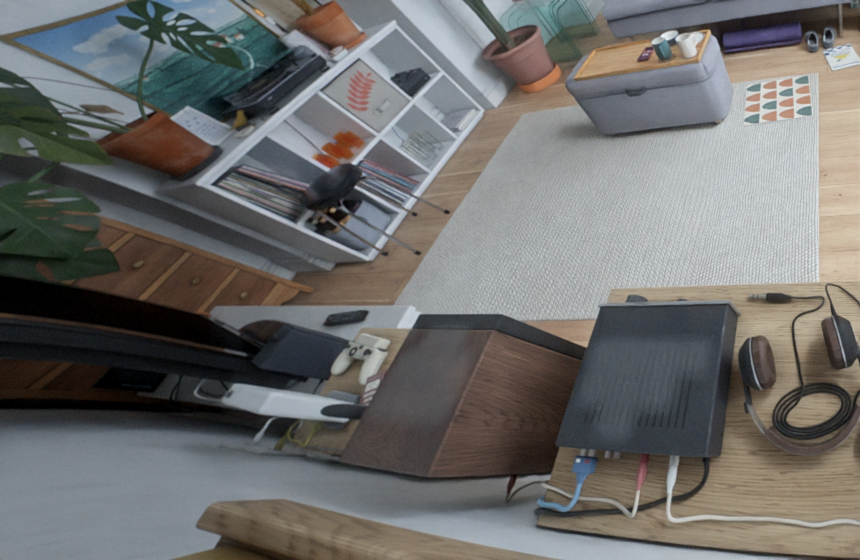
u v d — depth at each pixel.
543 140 2.279
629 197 1.837
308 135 1.850
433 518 0.409
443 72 2.319
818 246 1.502
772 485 0.406
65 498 0.298
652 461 0.438
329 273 1.921
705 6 2.224
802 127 1.936
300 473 0.550
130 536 0.233
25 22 1.074
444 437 0.389
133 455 0.497
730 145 1.940
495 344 0.463
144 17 1.158
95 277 1.171
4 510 0.269
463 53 2.422
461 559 0.118
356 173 1.601
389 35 2.062
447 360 0.446
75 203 0.994
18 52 1.063
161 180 1.329
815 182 1.700
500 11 2.718
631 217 1.754
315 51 1.747
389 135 2.275
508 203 1.973
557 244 1.732
